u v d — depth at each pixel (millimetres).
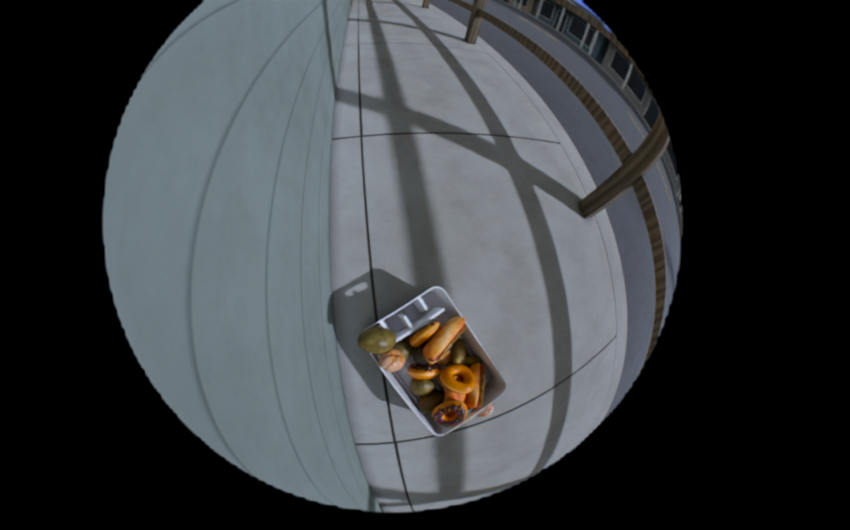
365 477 367
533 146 1038
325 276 632
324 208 722
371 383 575
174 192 108
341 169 891
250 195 246
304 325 383
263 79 253
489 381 543
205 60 108
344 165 900
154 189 83
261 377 184
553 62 800
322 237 655
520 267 754
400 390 477
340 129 989
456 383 441
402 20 1912
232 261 192
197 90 114
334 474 205
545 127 1138
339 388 516
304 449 183
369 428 498
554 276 740
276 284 297
